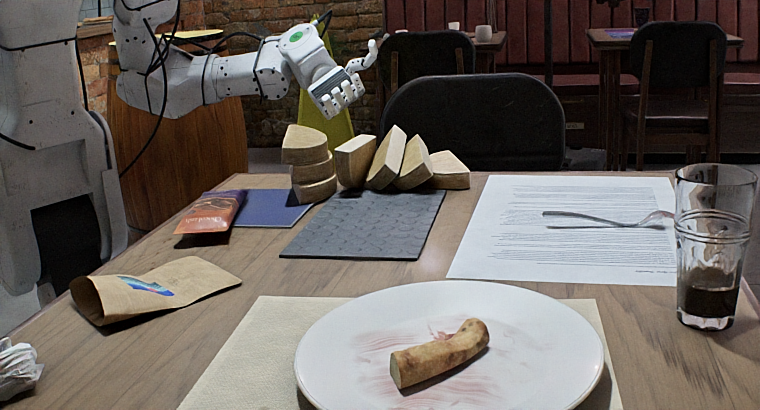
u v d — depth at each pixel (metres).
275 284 0.820
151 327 0.732
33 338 0.718
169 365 0.654
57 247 1.164
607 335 0.651
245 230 1.009
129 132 2.865
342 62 4.934
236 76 1.404
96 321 0.750
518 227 0.943
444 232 0.946
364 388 0.583
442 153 1.225
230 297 0.793
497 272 0.809
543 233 0.915
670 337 0.636
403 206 1.050
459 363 0.600
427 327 0.677
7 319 2.638
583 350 0.591
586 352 0.586
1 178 1.073
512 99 1.590
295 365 0.593
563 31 4.368
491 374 0.589
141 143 2.857
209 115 2.915
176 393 0.606
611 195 1.044
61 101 1.122
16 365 0.611
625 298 0.720
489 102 1.603
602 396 0.557
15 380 0.604
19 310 2.715
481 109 1.607
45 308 0.790
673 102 3.252
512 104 1.591
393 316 0.696
